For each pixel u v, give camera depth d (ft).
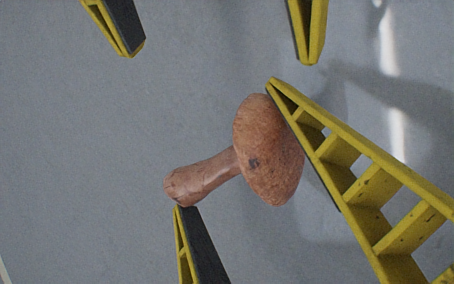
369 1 0.503
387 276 0.246
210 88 0.654
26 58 0.866
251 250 0.696
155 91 0.707
